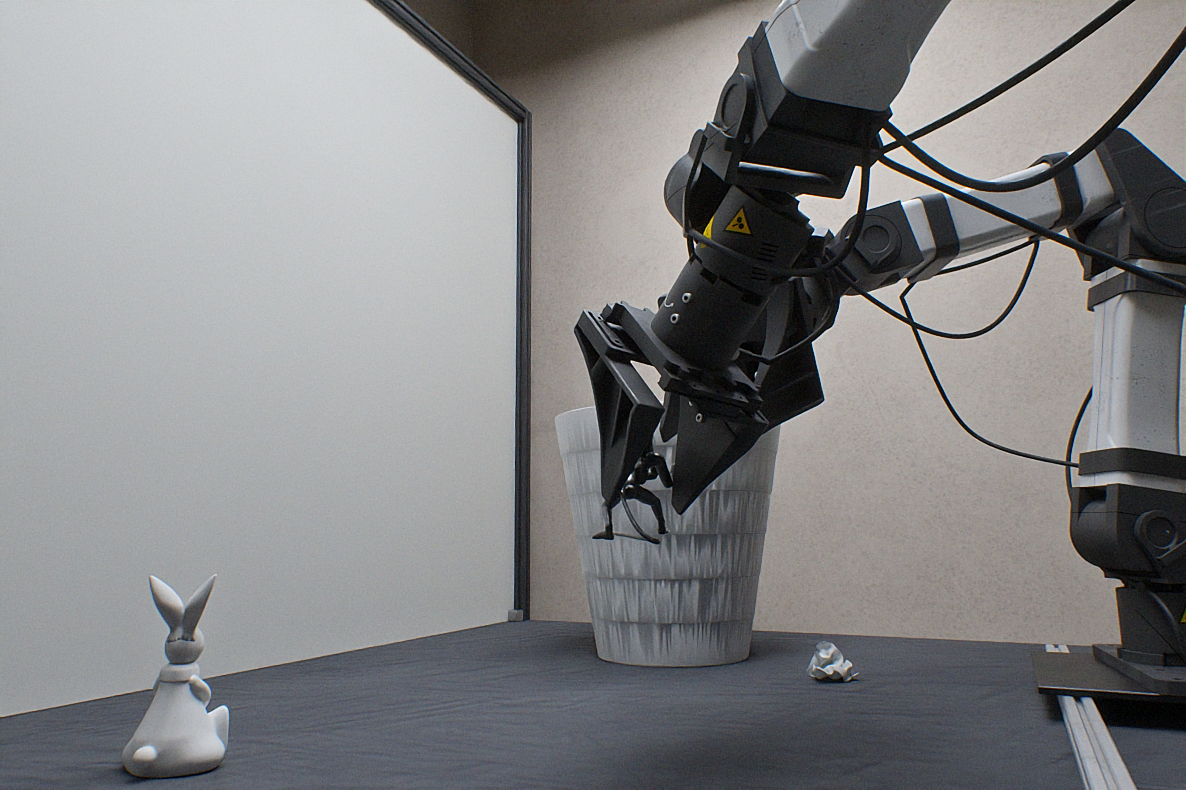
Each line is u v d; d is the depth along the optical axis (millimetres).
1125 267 416
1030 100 1213
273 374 937
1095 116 1169
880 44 390
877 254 681
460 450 1249
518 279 1438
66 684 704
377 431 1086
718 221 487
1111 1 1180
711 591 874
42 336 711
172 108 846
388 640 1071
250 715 661
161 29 842
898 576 1206
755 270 480
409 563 1121
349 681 807
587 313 541
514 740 575
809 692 733
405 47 1210
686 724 618
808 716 640
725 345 505
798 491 1294
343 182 1067
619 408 502
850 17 379
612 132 1562
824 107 434
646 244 1491
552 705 689
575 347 1532
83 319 745
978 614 1148
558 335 1554
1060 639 1097
